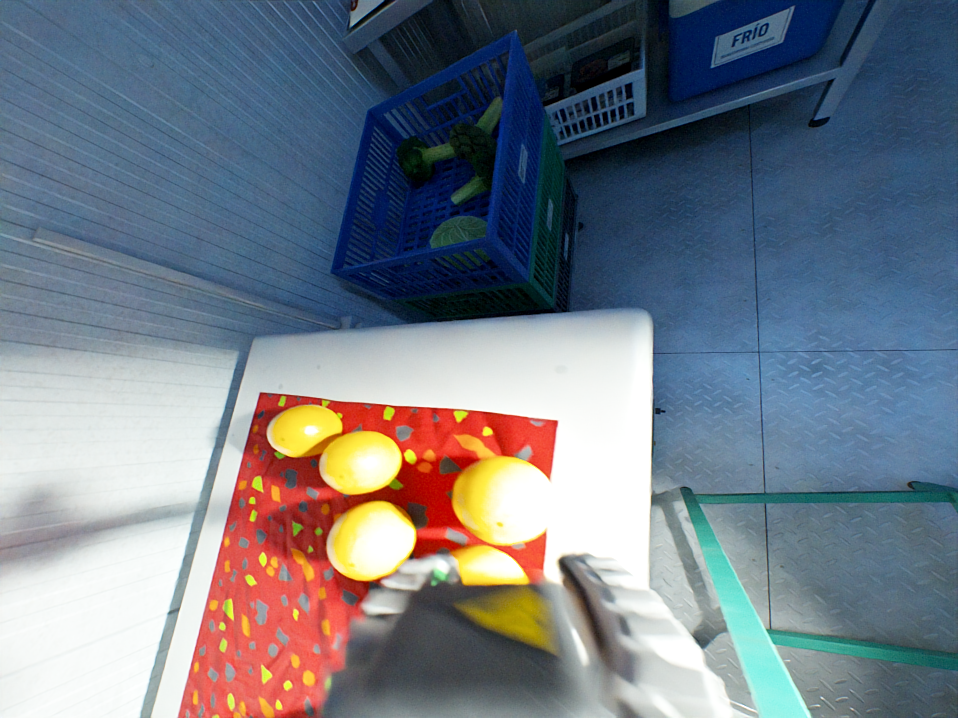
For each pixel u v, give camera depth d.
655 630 0.073
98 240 0.497
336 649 0.347
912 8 0.923
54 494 0.464
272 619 0.402
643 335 0.277
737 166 1.046
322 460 0.313
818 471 0.801
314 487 0.420
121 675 0.526
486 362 0.341
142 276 0.540
